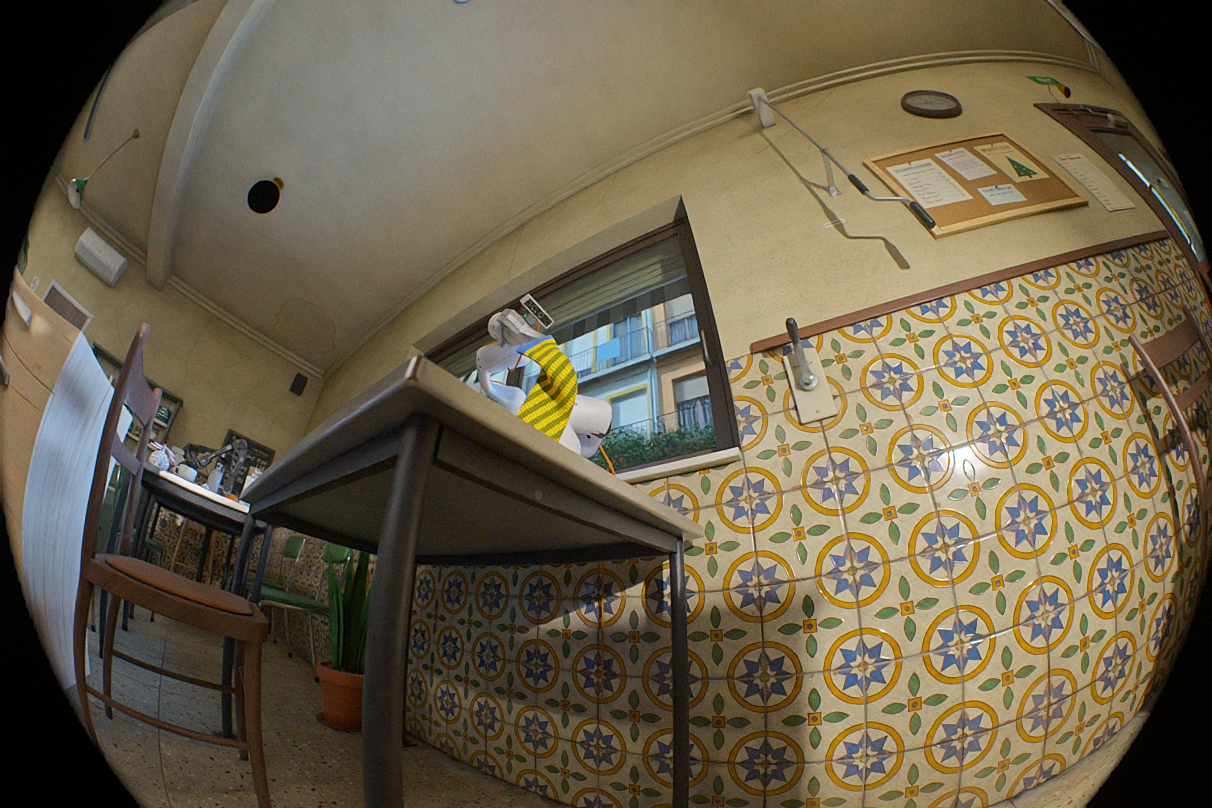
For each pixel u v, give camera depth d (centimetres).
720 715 61.7
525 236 218.0
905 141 97.6
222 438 259.8
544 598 97.4
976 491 54.0
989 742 29.7
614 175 197.4
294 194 188.3
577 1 114.1
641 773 61.7
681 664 62.7
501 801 61.7
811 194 111.4
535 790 69.0
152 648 59.3
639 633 79.8
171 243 172.8
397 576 24.7
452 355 252.8
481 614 105.9
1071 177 50.3
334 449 39.8
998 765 25.2
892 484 65.3
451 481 47.8
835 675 54.7
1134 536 24.8
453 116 166.8
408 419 31.7
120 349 159.6
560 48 137.6
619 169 197.7
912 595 53.8
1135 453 29.5
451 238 246.6
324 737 70.8
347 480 39.1
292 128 145.2
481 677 94.8
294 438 336.2
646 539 63.5
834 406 78.5
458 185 209.3
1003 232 65.8
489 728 84.8
